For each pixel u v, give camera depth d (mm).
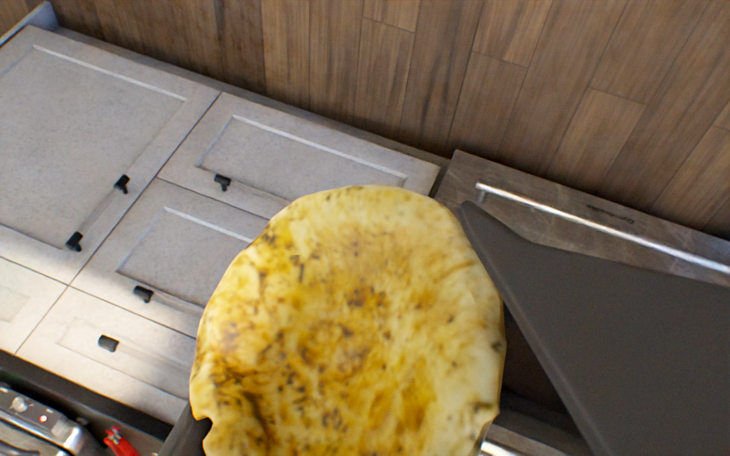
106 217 1385
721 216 1460
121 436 1159
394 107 1591
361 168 1522
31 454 1133
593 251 1379
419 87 1512
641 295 62
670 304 58
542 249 81
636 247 1405
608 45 1249
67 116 1555
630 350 57
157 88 1621
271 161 1516
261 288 127
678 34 1180
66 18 1816
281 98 1725
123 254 1335
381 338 114
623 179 1487
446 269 108
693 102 1272
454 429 94
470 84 1448
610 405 53
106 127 1543
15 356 1171
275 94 1722
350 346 118
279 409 116
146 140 1528
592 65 1295
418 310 109
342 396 114
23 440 1175
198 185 1452
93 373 1185
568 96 1373
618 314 62
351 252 122
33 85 1607
